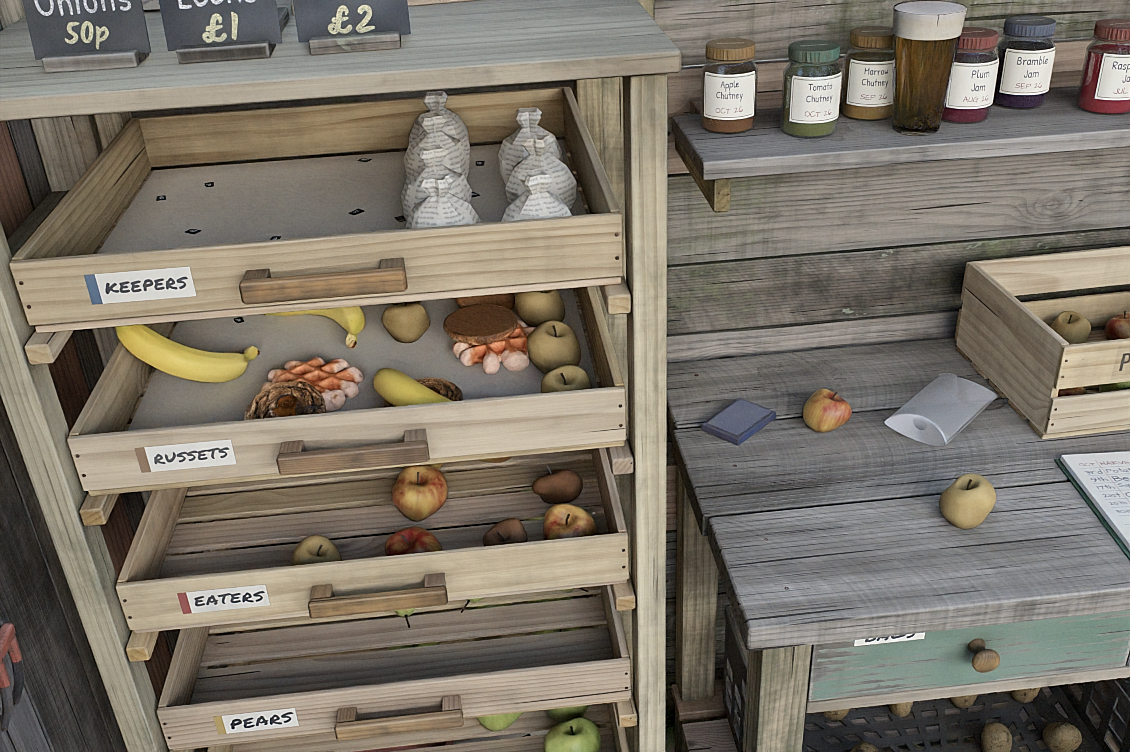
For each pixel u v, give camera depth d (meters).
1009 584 1.232
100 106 0.889
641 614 1.241
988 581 1.238
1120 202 1.692
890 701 1.334
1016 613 1.219
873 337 1.769
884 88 1.379
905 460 1.453
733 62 1.338
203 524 1.368
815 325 1.746
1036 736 1.825
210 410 1.236
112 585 1.176
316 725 1.297
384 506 1.384
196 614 1.195
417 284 1.026
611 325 1.622
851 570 1.265
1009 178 1.652
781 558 1.289
